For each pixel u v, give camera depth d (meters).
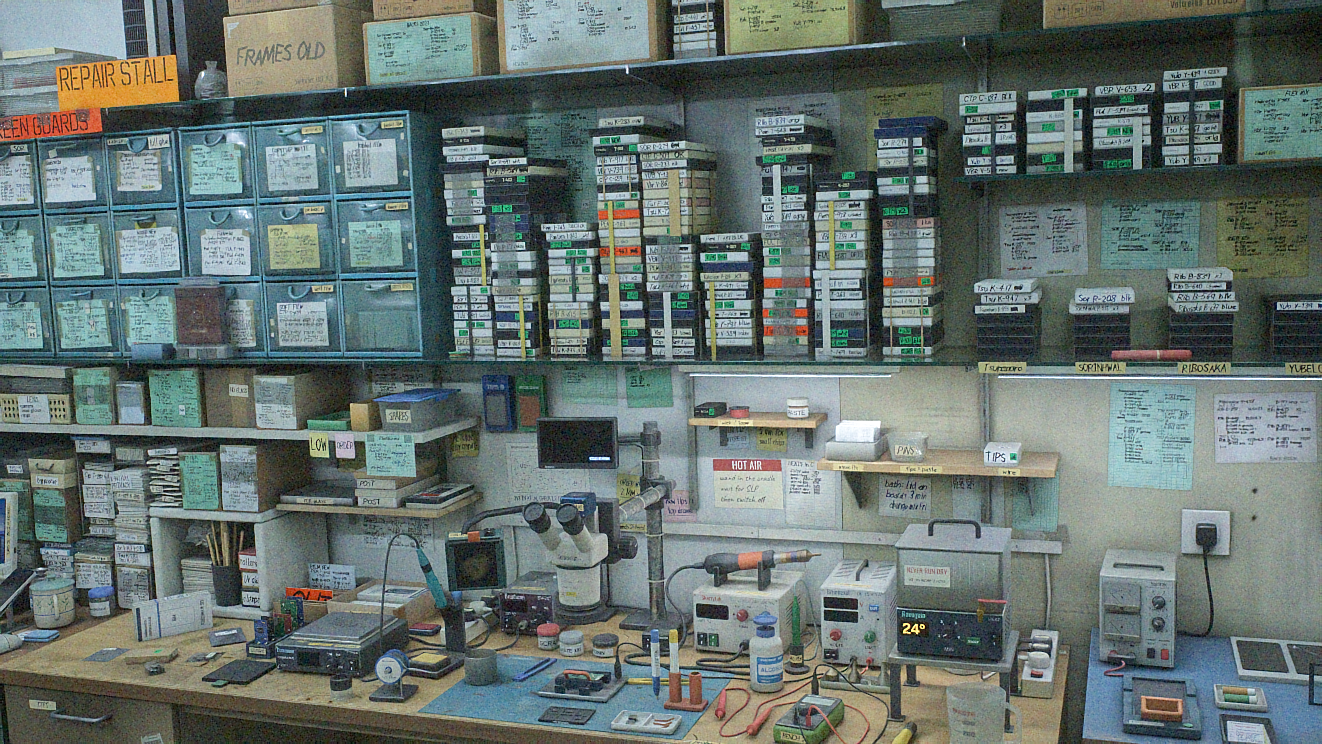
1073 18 2.129
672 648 2.260
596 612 2.328
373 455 2.710
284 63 2.664
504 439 2.904
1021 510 2.525
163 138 2.818
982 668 2.118
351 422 2.737
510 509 2.659
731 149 2.641
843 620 2.439
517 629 2.669
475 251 2.655
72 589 2.904
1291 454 2.347
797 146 2.390
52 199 2.941
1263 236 2.319
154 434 2.905
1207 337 2.159
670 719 2.196
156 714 2.515
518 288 2.582
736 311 2.455
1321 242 2.289
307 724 2.421
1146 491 2.443
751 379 2.686
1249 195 2.319
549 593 2.680
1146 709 1.965
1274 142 2.105
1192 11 2.069
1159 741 1.960
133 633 2.827
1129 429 2.439
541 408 2.821
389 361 2.635
